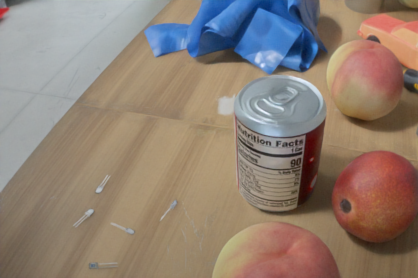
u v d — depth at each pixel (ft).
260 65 1.565
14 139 5.523
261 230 0.765
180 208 1.109
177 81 1.565
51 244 1.038
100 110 1.466
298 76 1.535
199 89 1.515
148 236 1.046
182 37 1.731
